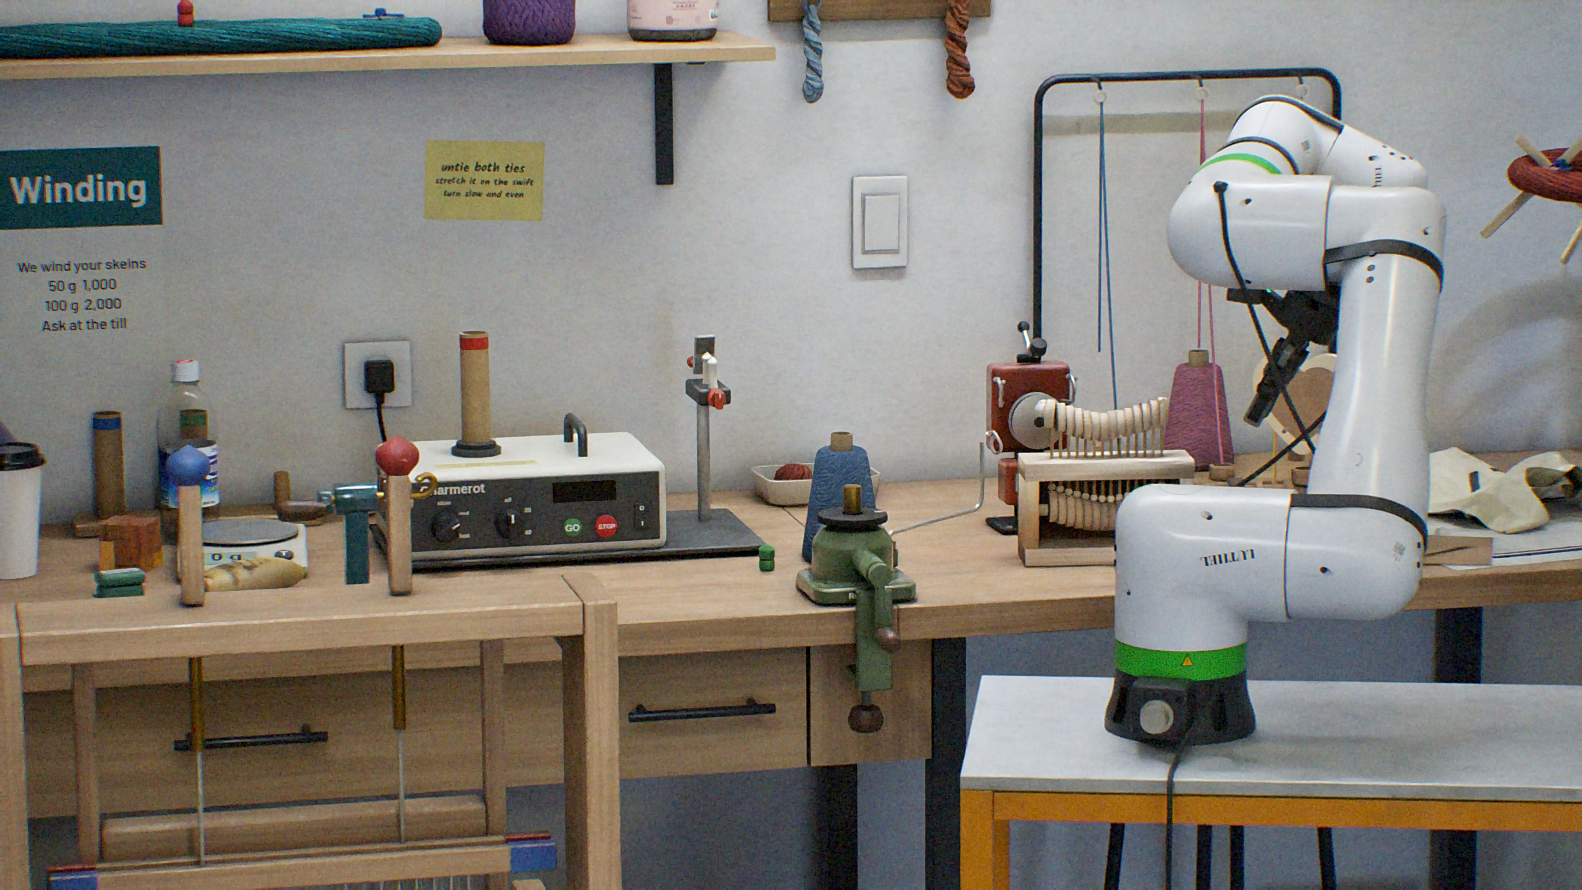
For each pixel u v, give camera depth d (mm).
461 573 4611
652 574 4599
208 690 4376
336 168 4919
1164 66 5137
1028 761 3963
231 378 4936
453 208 4960
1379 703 4186
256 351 4937
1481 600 4583
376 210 4940
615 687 2875
